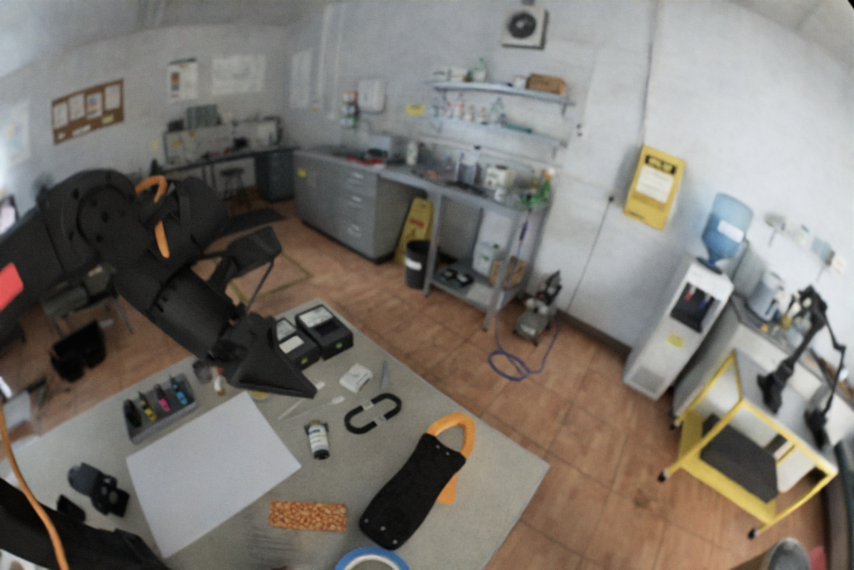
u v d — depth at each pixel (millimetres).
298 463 427
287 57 3321
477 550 344
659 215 1395
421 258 2234
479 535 365
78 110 1498
